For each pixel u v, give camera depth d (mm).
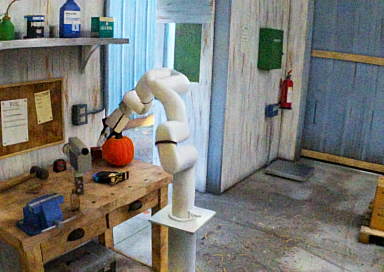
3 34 1509
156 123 4254
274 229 3299
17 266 1963
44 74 1926
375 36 4456
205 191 4056
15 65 1758
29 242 1302
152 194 2012
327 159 5146
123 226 3221
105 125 1960
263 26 4165
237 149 4162
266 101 4623
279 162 4899
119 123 1945
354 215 3603
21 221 1367
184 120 1500
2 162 1797
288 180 4500
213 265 2723
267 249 2967
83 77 2168
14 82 1775
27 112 1873
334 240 3119
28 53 1809
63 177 1900
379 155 4758
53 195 1387
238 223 3390
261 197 3976
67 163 2110
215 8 3528
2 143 1772
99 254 2026
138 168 2097
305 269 2694
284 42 4805
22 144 1881
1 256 1859
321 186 4346
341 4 4596
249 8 3796
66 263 1898
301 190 4207
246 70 3993
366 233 3032
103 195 1719
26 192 1666
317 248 2990
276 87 4831
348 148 4977
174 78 1545
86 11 2075
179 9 3738
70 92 2107
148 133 6332
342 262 2780
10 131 1800
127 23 6002
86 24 2098
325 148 5158
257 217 3520
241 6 3642
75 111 2132
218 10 3511
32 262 1377
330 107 4998
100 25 1943
